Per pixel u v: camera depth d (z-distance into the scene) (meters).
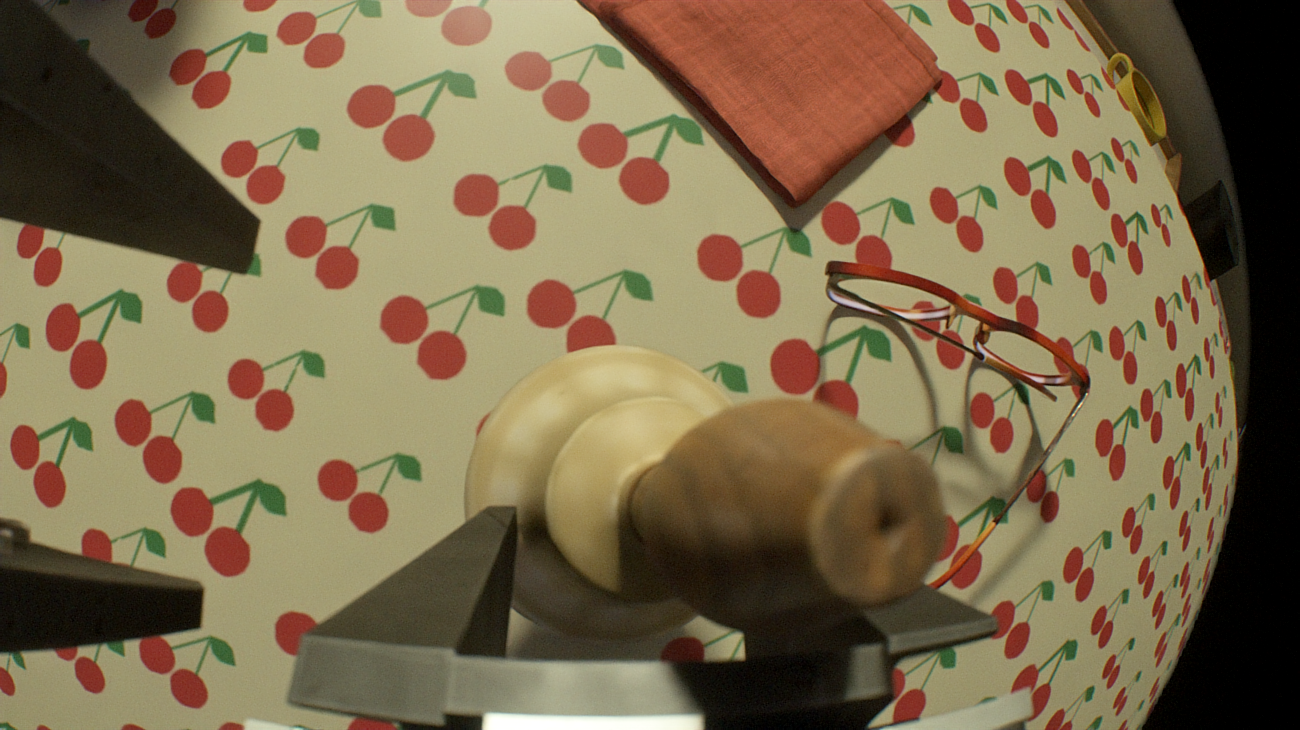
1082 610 0.239
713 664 0.074
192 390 0.270
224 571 0.259
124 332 0.275
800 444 0.058
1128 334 0.260
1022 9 0.291
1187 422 0.249
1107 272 0.266
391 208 0.279
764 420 0.066
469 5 0.293
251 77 0.291
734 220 0.274
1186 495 0.241
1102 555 0.243
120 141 0.085
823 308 0.268
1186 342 0.257
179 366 0.272
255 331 0.273
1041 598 0.243
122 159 0.086
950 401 0.260
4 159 0.081
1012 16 0.290
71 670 0.252
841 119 0.272
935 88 0.282
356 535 0.260
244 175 0.283
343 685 0.079
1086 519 0.247
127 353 0.273
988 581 0.247
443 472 0.263
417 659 0.082
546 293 0.272
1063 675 0.234
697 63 0.278
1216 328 0.256
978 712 0.066
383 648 0.083
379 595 0.103
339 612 0.094
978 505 0.252
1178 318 0.259
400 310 0.272
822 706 0.069
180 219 0.099
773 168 0.268
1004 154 0.277
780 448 0.060
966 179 0.275
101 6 0.303
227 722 0.249
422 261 0.275
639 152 0.280
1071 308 0.264
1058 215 0.271
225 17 0.297
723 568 0.062
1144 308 0.262
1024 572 0.246
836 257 0.271
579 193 0.278
